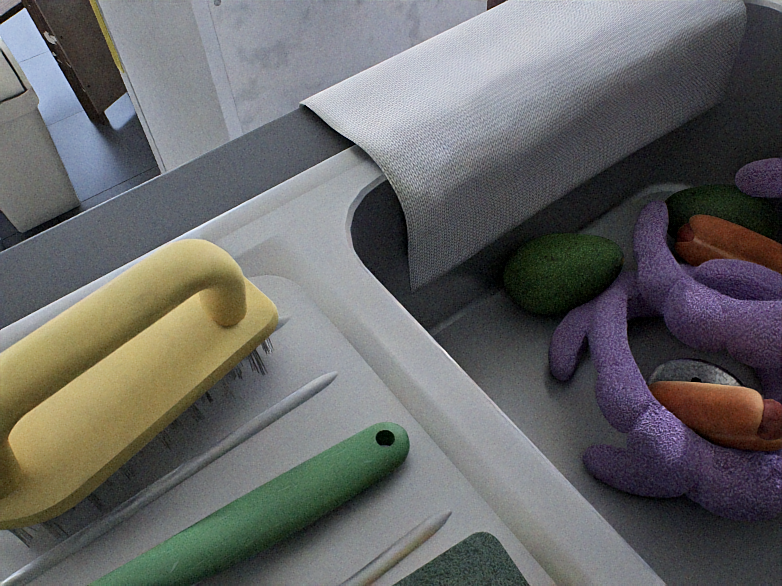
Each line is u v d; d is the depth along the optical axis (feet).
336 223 1.404
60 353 0.919
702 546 1.620
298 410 1.183
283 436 1.155
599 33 1.707
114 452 1.009
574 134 1.733
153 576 0.925
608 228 2.203
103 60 6.269
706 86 1.963
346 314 1.276
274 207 1.432
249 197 1.466
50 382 0.911
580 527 1.032
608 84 1.693
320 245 1.370
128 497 1.101
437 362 1.205
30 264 1.375
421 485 1.099
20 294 1.331
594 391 1.865
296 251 1.363
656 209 1.940
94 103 6.271
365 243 1.537
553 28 1.738
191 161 1.537
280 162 1.527
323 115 1.586
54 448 1.013
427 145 1.505
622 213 2.239
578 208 2.104
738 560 1.599
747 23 1.877
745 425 1.358
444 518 1.064
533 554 1.030
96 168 6.082
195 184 1.494
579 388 1.871
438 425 1.145
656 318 1.997
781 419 1.336
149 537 1.063
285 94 3.175
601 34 1.706
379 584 1.013
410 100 1.590
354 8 3.120
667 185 2.298
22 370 0.902
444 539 1.049
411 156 1.489
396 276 1.728
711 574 1.583
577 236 1.887
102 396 1.061
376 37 3.316
